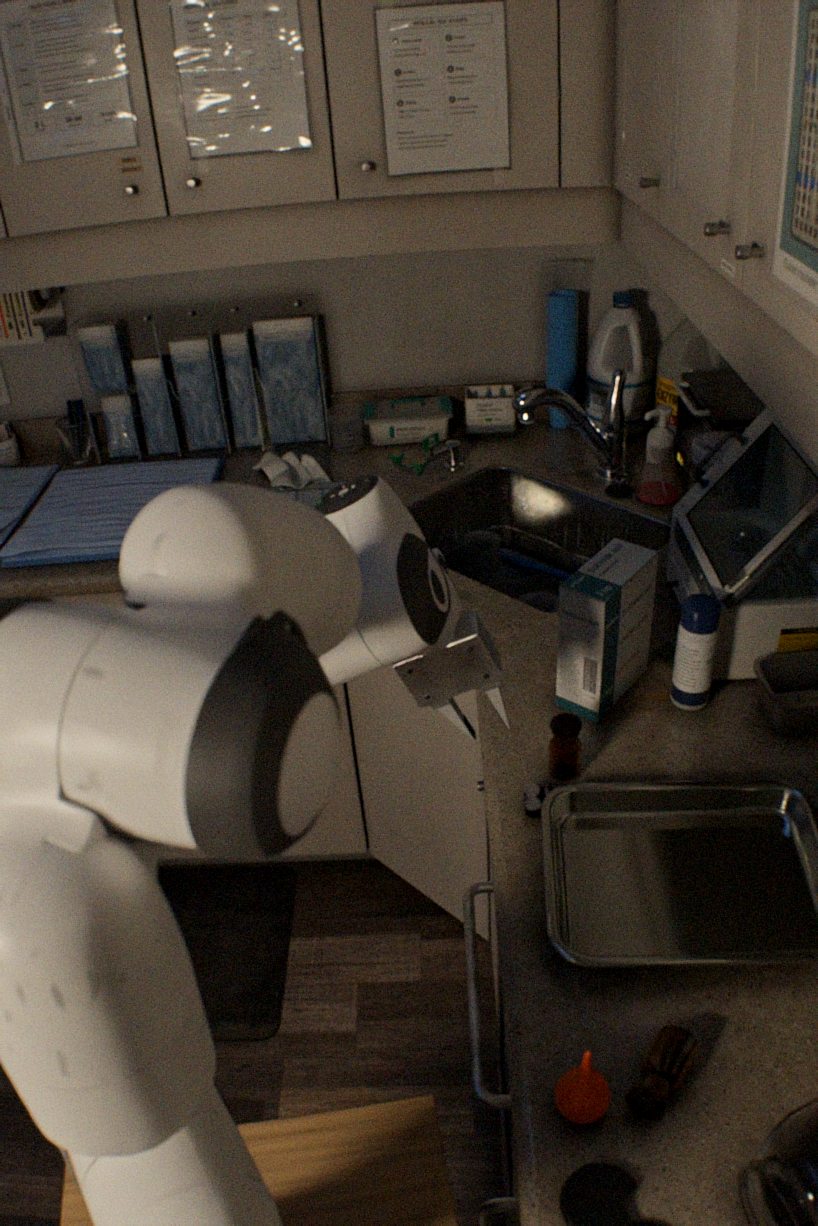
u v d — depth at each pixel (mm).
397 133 1528
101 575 1697
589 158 1554
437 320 2058
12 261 1658
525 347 2096
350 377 2135
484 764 1235
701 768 1188
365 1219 815
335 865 2257
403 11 1412
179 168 1555
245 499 485
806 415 867
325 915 2132
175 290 2008
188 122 1508
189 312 2012
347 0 1401
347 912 2136
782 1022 878
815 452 853
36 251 1650
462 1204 1558
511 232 1649
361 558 795
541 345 2093
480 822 1726
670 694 1315
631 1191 752
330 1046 1848
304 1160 868
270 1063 1820
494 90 1486
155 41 1429
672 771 1187
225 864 2277
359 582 592
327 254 1670
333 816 2082
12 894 376
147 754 388
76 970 375
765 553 1213
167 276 1990
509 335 2079
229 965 2011
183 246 1655
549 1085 846
